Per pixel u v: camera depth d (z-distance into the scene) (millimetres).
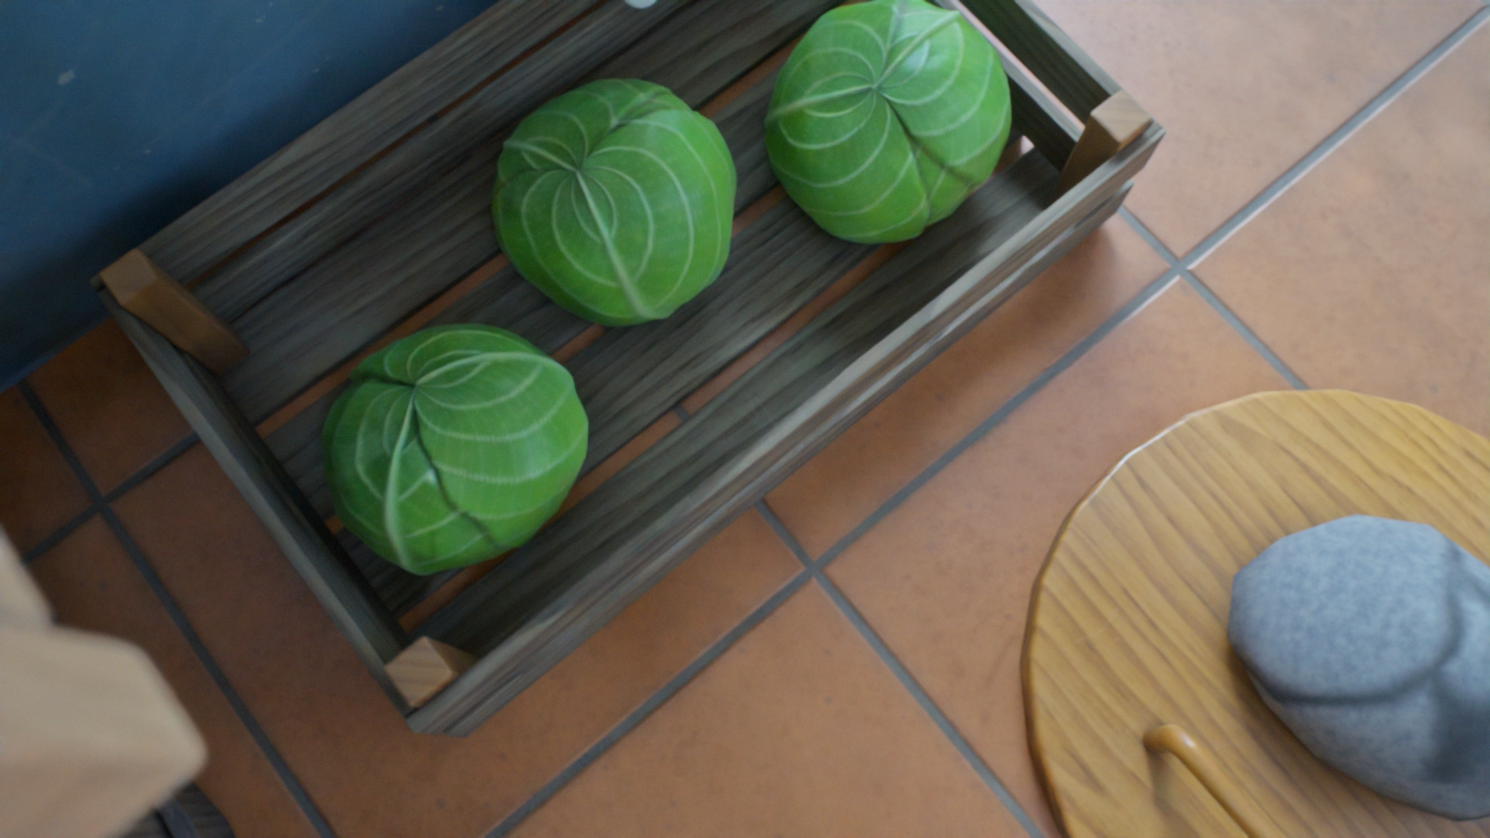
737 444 691
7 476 696
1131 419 703
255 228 659
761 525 686
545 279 648
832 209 662
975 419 704
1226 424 676
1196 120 759
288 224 685
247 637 669
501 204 640
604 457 690
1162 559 654
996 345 717
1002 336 718
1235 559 654
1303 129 757
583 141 615
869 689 659
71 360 716
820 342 709
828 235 729
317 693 660
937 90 623
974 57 636
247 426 675
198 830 594
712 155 640
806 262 724
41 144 589
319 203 689
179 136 648
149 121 625
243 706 658
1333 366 712
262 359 707
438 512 575
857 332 711
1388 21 779
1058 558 655
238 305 703
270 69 655
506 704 644
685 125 629
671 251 625
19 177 596
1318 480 667
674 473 687
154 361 601
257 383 703
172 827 559
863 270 731
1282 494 664
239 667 664
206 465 697
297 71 670
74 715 139
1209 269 730
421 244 728
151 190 665
